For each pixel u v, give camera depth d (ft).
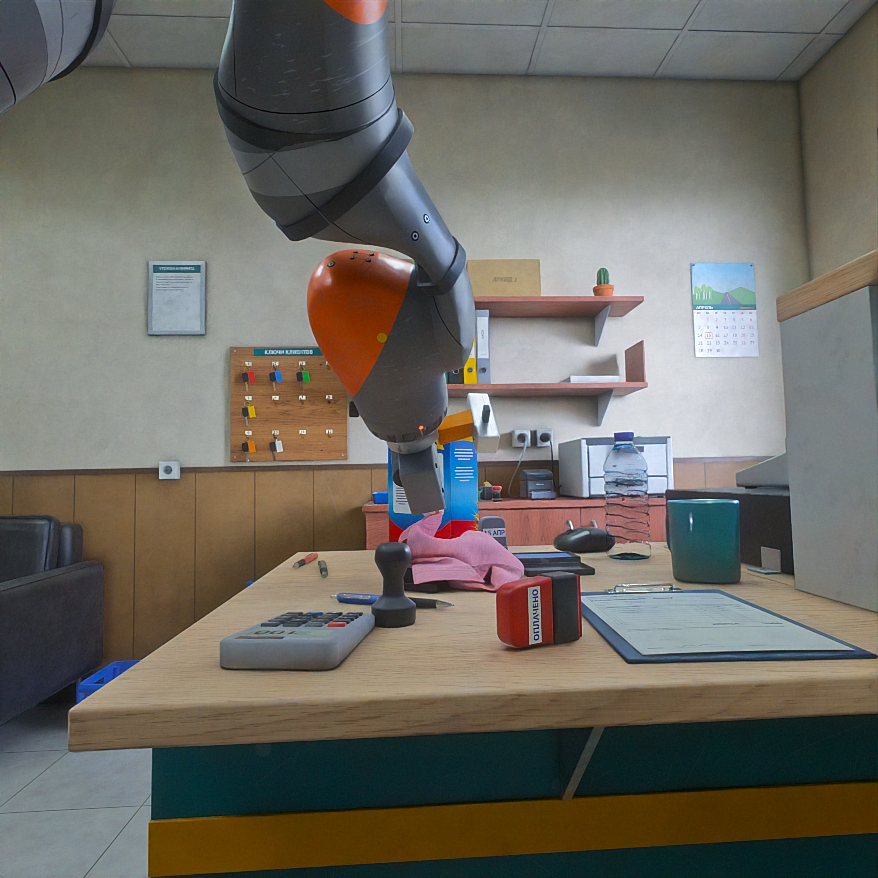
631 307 8.656
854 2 8.000
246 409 8.591
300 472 8.723
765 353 9.280
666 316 9.221
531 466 8.939
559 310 8.735
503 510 7.475
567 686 1.233
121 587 8.465
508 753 1.593
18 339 8.600
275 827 1.533
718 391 9.194
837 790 1.628
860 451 1.864
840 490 1.952
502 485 8.893
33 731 7.351
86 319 8.678
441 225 1.794
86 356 8.644
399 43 8.579
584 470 7.639
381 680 1.293
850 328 1.897
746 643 1.451
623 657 1.402
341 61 1.337
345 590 2.352
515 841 1.567
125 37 8.375
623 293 9.203
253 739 1.180
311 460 8.691
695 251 9.319
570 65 9.137
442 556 2.396
